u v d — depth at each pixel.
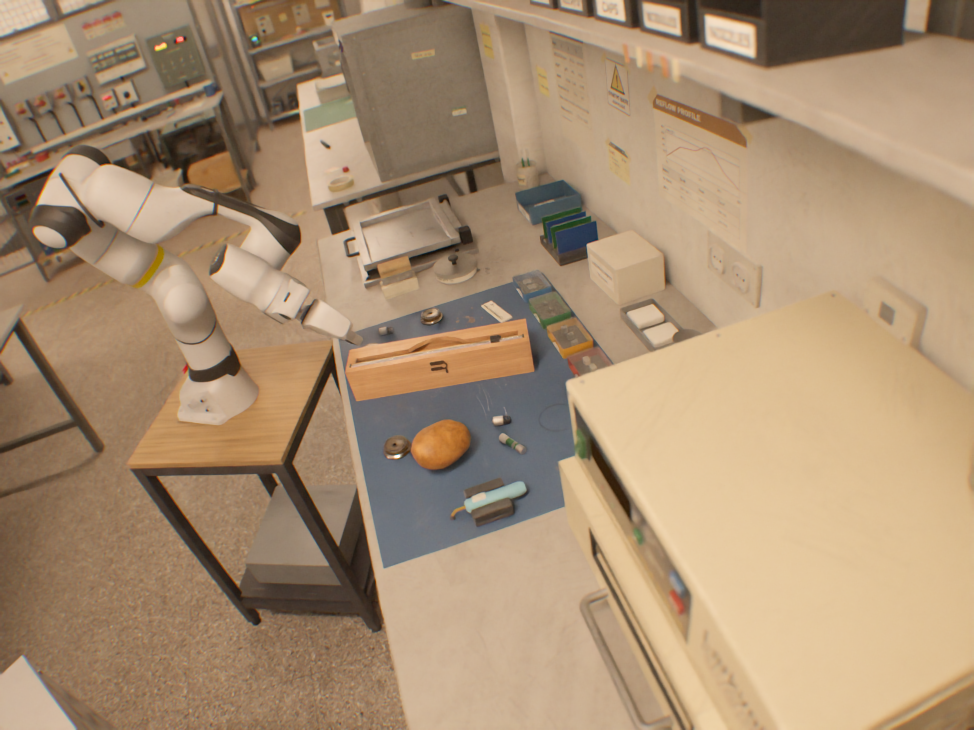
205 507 2.374
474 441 1.089
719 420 0.661
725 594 0.508
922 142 0.347
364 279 1.576
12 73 4.102
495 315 1.361
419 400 1.198
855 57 0.505
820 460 0.593
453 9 1.852
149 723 1.690
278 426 1.474
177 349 3.352
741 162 0.943
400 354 1.214
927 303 0.663
